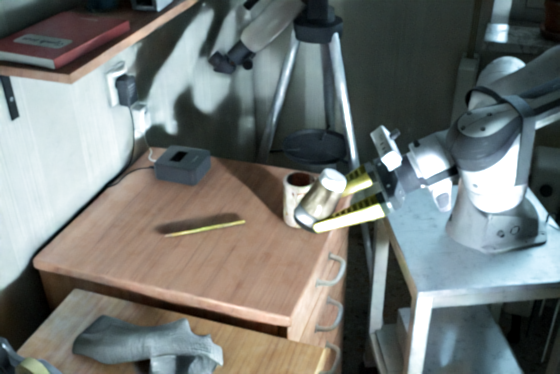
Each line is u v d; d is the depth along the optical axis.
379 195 1.088
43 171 1.342
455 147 0.965
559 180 1.823
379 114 2.320
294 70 2.337
